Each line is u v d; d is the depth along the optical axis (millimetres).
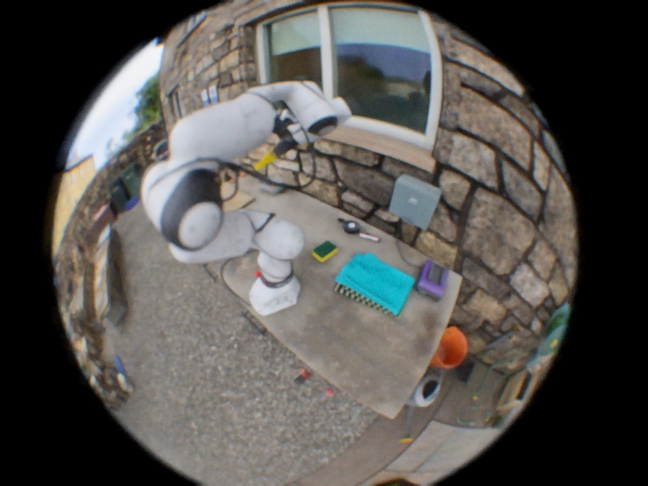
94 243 2464
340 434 884
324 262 905
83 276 1172
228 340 1399
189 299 1644
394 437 791
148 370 1056
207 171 219
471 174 561
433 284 735
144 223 2609
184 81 1378
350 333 682
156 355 1199
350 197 1141
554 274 268
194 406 947
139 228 2525
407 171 787
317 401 1083
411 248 935
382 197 992
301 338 678
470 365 1100
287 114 472
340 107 423
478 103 330
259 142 289
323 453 763
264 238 508
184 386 1060
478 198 607
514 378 555
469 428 530
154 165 229
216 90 1258
